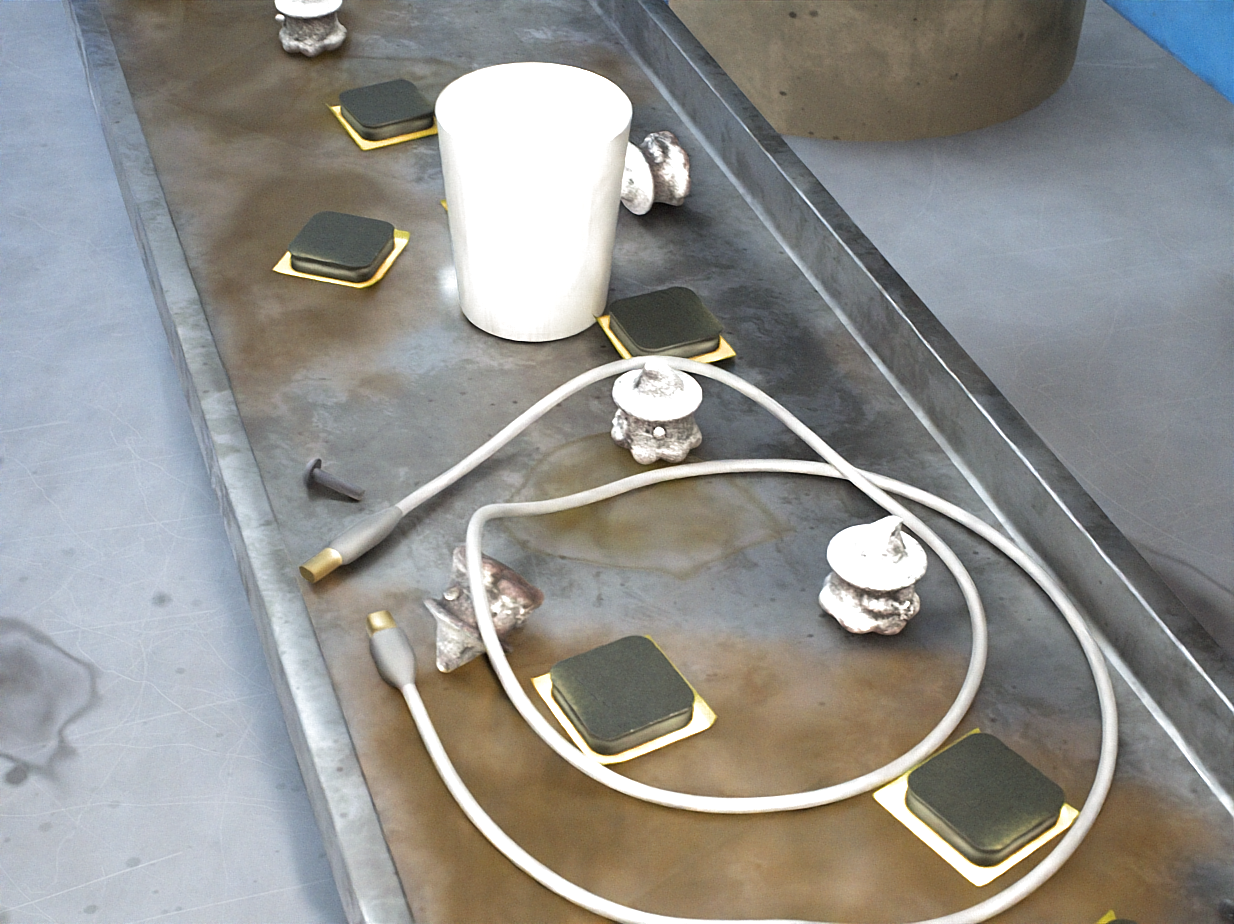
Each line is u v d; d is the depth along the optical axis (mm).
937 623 621
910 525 655
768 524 658
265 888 846
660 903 529
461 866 537
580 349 736
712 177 841
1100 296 1239
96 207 1289
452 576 593
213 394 659
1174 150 1394
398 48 929
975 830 541
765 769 569
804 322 755
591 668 587
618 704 576
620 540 649
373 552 640
